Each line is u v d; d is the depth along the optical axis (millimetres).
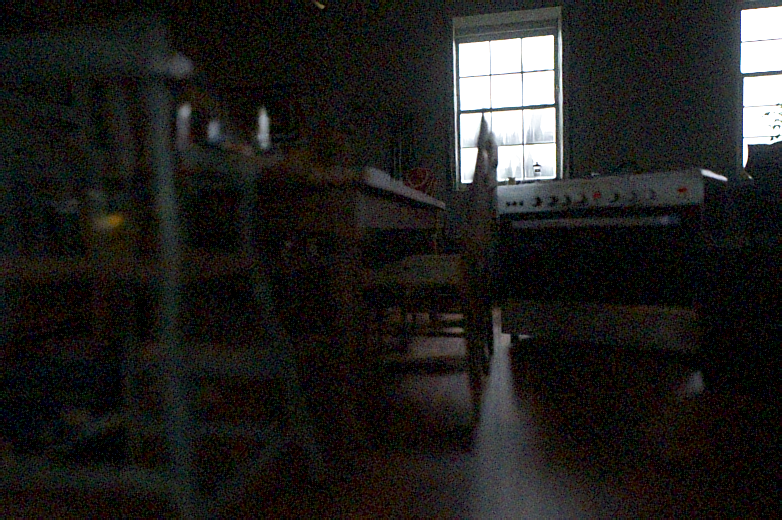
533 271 2602
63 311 3210
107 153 4356
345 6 4920
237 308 4384
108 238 995
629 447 1427
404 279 1631
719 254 1820
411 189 2091
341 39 4946
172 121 5237
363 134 4964
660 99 4469
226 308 4404
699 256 1880
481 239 2127
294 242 4650
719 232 2486
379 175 1529
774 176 2322
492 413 1721
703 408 1709
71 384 1347
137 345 1297
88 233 1009
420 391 1979
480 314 2144
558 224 2458
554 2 4577
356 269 1482
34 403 1367
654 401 1790
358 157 4757
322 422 1685
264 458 1035
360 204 1478
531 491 1206
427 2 4778
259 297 1176
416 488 1236
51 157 3648
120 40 832
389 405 1830
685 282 2190
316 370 2326
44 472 853
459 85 5130
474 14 4708
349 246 1468
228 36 5153
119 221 998
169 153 862
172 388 828
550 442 1476
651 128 4496
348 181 1371
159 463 1415
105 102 4344
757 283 1739
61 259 965
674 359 2331
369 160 4969
